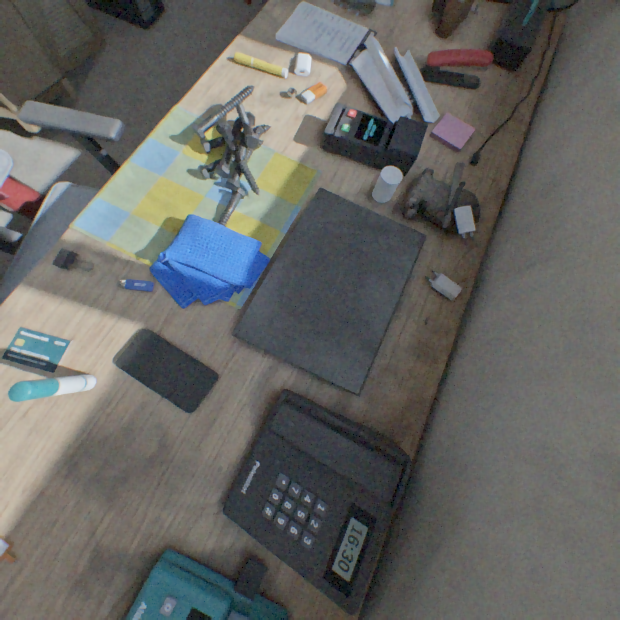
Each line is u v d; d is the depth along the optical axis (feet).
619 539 0.557
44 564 1.064
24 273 2.214
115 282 1.371
